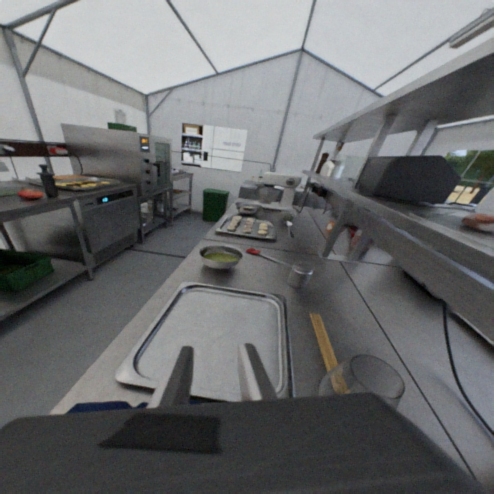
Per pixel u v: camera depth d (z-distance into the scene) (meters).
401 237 0.604
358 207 0.932
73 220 1.549
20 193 1.283
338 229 0.945
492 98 0.471
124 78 2.620
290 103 3.080
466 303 0.389
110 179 2.068
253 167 3.614
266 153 3.471
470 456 0.353
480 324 0.359
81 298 1.663
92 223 1.729
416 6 1.520
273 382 0.429
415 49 1.893
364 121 0.864
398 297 0.777
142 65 2.399
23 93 1.747
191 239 2.966
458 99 0.502
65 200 1.434
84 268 1.761
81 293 1.715
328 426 0.050
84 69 2.205
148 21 1.770
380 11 1.698
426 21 1.592
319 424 0.051
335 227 0.941
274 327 0.568
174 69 2.634
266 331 0.552
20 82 1.695
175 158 3.688
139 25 1.794
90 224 1.710
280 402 0.057
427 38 1.729
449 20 1.504
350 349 0.530
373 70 2.477
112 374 0.408
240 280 0.759
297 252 1.055
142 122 3.318
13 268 1.573
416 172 0.568
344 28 2.063
